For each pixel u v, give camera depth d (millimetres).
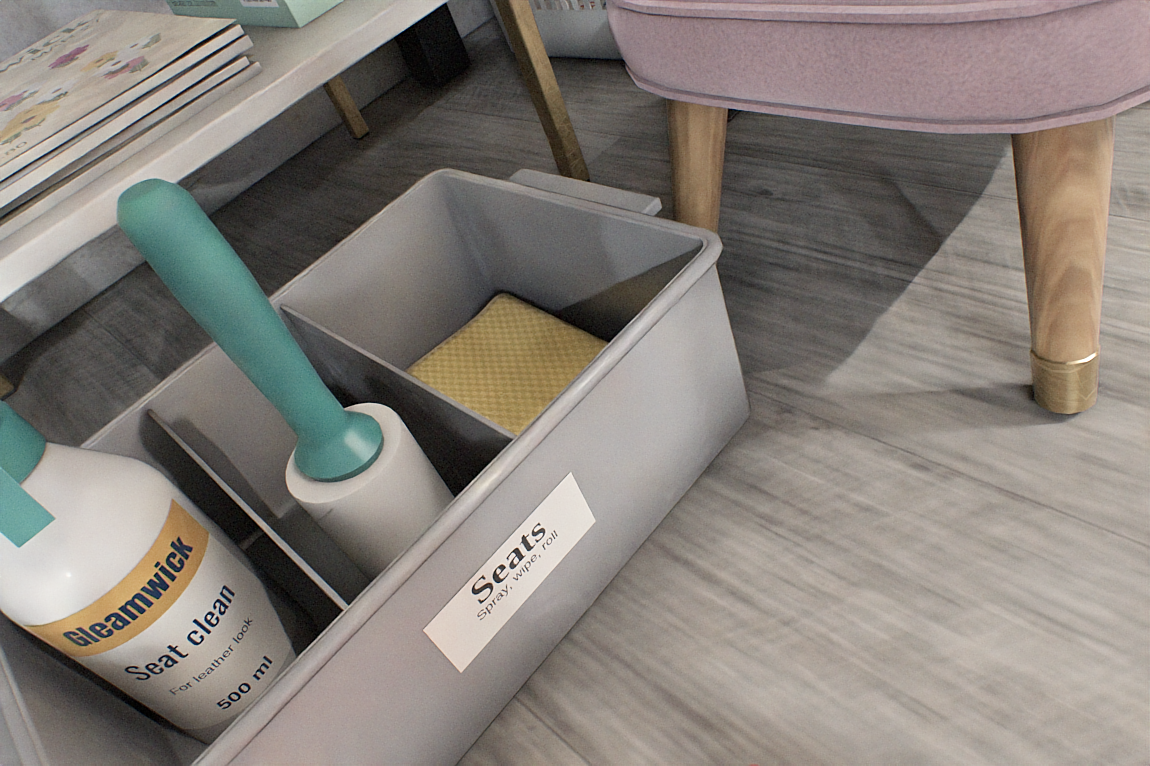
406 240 465
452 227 484
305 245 702
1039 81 251
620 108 694
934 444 360
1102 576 298
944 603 309
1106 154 285
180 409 403
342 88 800
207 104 442
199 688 330
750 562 348
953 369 386
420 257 475
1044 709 273
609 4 372
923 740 278
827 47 285
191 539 317
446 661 299
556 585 332
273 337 273
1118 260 401
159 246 242
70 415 626
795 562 341
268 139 836
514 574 310
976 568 315
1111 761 257
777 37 297
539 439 289
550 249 435
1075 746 263
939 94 269
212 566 325
